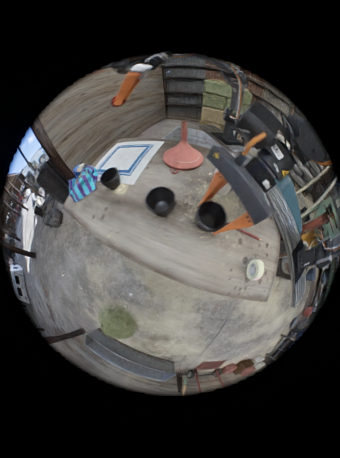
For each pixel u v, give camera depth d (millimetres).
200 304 849
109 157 422
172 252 266
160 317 814
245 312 745
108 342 518
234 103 187
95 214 314
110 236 286
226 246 264
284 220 246
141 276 970
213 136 438
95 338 457
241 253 254
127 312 828
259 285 215
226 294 220
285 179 725
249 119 62
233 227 189
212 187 212
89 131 839
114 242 280
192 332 727
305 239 753
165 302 874
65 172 845
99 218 308
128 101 1046
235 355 435
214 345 611
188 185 332
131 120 1401
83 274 962
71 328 567
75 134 661
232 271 240
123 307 848
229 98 743
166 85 1147
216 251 261
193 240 274
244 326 664
